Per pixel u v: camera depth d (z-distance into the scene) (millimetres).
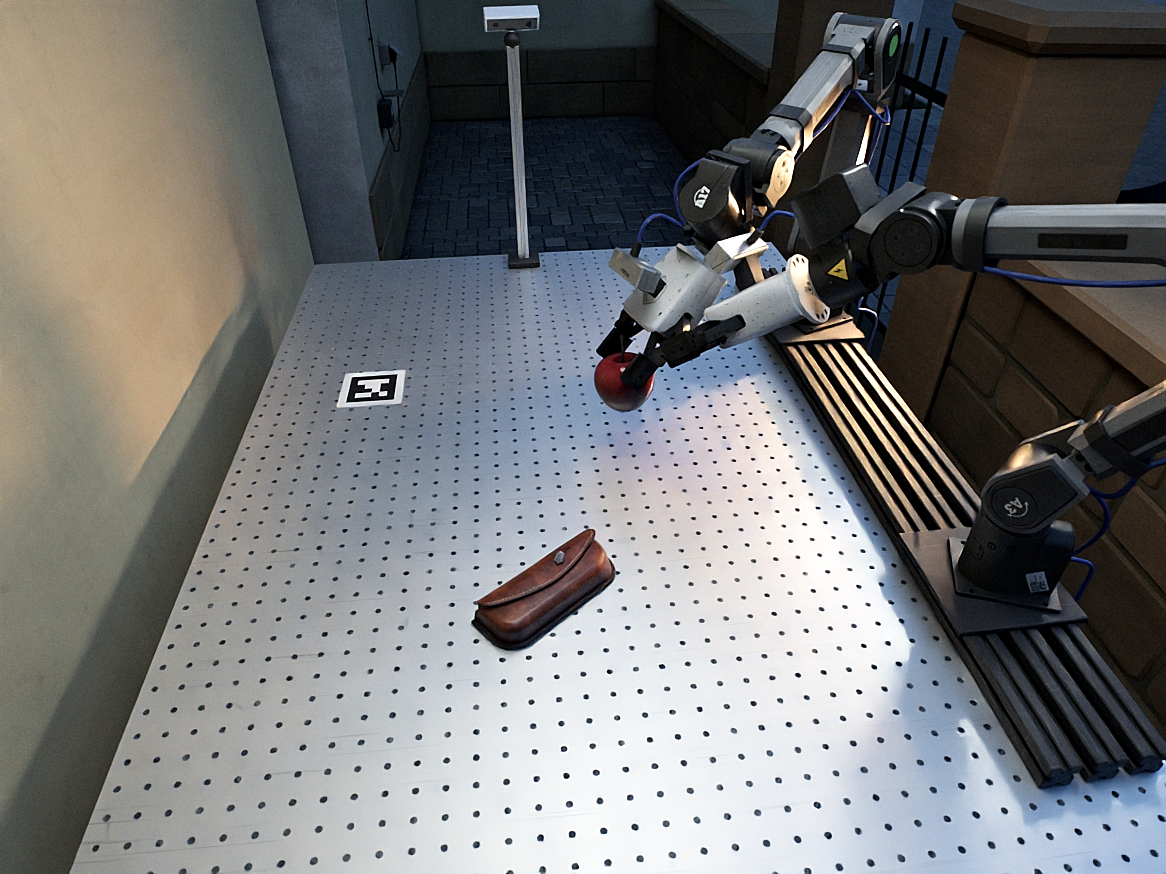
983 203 614
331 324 1282
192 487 1167
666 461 982
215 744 664
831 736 669
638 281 837
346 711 692
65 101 876
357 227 2902
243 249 1459
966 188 1784
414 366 1172
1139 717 645
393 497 929
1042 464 643
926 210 635
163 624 1042
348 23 2628
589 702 699
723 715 687
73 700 820
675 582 817
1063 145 1638
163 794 627
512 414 1068
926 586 793
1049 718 646
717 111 3889
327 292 1379
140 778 638
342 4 2540
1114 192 1719
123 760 651
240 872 577
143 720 683
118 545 940
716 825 607
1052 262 1532
